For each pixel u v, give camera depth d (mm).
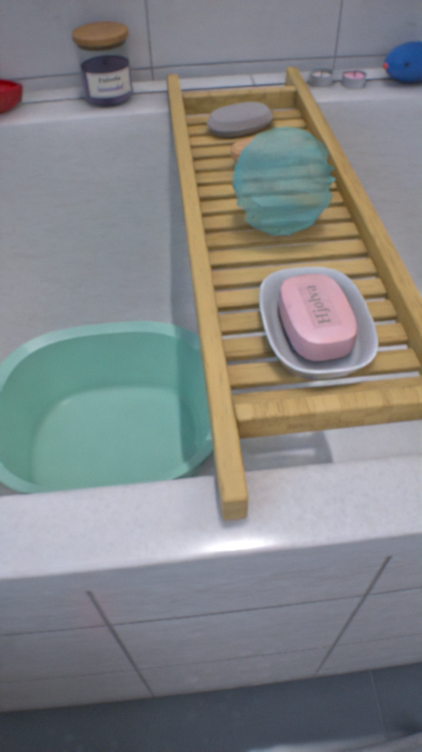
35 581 374
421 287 1053
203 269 510
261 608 521
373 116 836
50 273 965
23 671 623
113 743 784
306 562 399
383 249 524
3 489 879
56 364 937
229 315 499
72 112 808
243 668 724
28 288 978
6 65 831
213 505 396
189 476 811
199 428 934
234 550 375
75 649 569
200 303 480
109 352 947
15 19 783
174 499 399
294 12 817
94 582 386
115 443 926
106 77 775
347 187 598
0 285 965
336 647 688
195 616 518
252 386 452
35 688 700
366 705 808
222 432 394
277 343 466
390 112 834
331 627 607
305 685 829
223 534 381
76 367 957
